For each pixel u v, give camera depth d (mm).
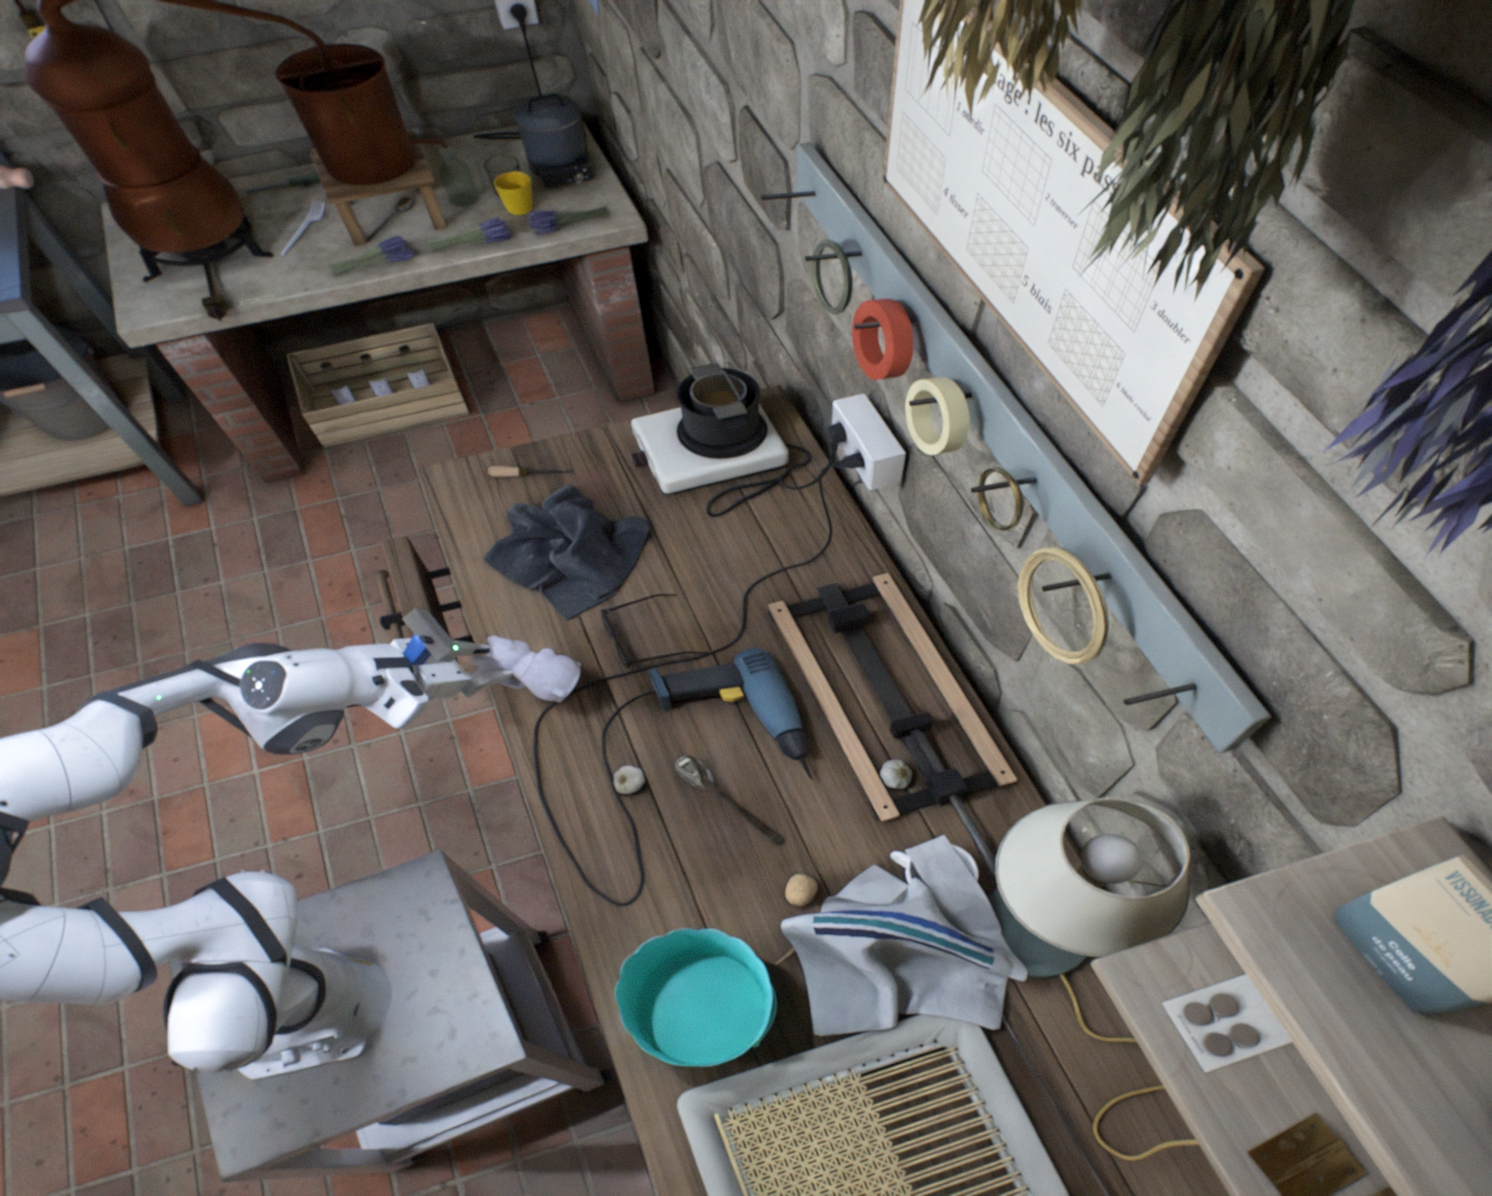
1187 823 1250
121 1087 2181
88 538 3000
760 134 1719
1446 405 503
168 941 1166
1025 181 990
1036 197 983
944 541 1622
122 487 3105
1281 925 759
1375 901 701
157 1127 2136
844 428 1677
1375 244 700
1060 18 750
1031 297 1059
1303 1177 939
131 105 2177
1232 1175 943
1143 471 989
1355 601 821
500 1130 2119
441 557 2933
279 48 2540
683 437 1913
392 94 2374
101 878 2434
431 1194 2059
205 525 3018
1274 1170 943
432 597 1902
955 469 1464
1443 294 647
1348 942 751
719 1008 1420
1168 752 1193
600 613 1789
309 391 3272
